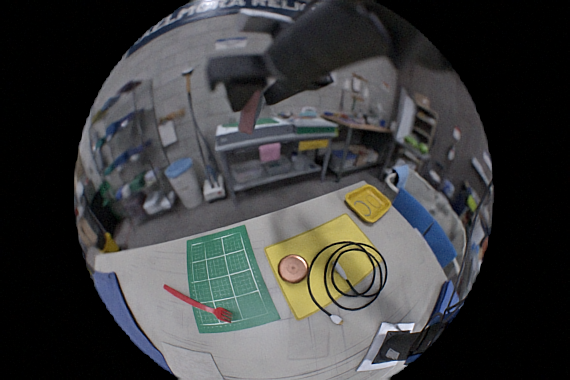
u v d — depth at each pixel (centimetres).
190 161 125.5
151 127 90.5
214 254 26.1
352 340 11.3
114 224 85.6
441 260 21.4
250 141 112.1
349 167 200.0
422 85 105.9
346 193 43.4
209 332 12.2
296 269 18.1
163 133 103.0
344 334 13.0
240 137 109.8
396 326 9.6
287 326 15.7
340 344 11.3
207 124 130.7
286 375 6.3
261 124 119.6
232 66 6.3
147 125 85.2
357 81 157.6
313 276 23.4
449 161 114.5
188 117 113.0
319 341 12.7
